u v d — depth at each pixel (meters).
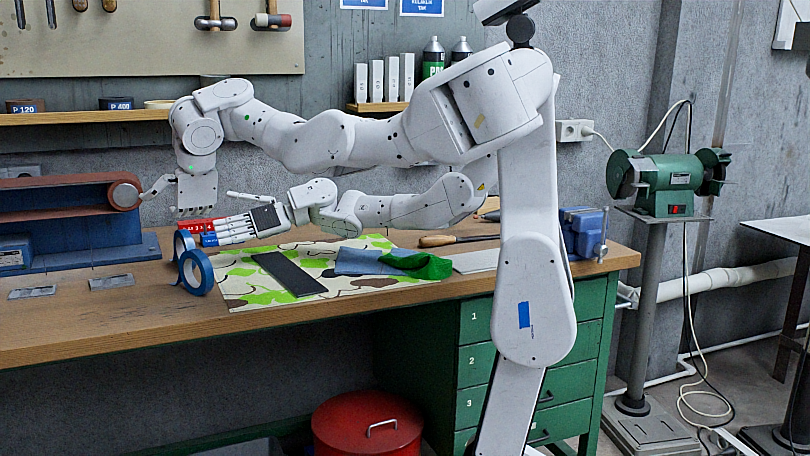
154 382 2.032
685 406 2.652
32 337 1.209
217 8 1.725
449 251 1.733
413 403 1.882
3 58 1.586
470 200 1.420
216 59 1.792
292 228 1.904
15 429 1.897
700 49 2.439
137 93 1.749
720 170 2.208
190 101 1.235
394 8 1.975
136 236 1.685
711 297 3.018
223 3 1.759
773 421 2.555
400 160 1.027
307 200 1.550
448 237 1.775
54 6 1.600
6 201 1.539
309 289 1.434
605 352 1.859
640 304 2.391
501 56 0.938
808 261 2.671
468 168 1.436
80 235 1.629
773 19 2.689
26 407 1.892
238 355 2.123
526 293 1.182
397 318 1.975
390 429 1.738
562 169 2.453
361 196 1.584
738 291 3.088
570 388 1.836
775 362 2.863
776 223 2.909
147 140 1.792
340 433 1.721
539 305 1.183
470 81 0.939
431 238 1.748
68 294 1.406
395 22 1.989
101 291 1.426
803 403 2.247
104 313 1.317
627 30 2.398
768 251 3.099
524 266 1.168
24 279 1.483
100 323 1.273
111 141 1.755
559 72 2.327
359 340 2.297
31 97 1.649
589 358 1.833
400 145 1.010
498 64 0.934
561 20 2.270
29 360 1.185
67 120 1.598
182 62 1.758
